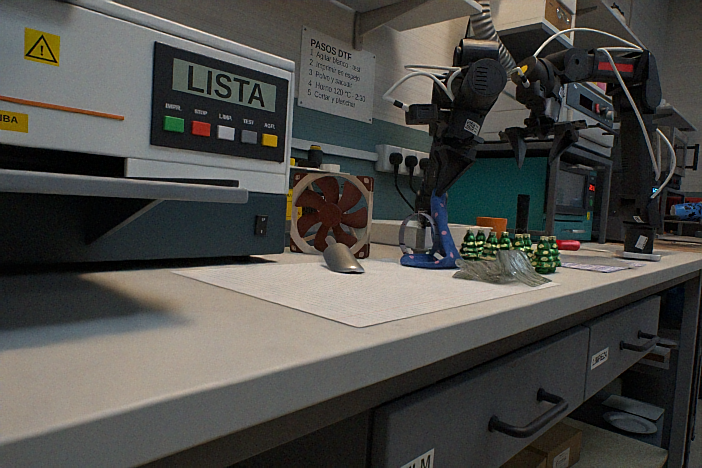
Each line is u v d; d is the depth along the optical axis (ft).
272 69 2.227
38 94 1.570
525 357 1.908
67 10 1.610
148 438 0.725
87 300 1.327
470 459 1.639
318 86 4.409
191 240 2.004
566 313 1.992
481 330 1.465
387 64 5.102
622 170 3.893
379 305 1.494
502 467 4.153
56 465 0.636
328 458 1.425
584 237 5.909
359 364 1.065
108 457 0.684
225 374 0.846
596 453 5.333
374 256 2.908
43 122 1.587
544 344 2.092
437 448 1.476
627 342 3.052
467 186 5.490
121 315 1.194
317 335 1.128
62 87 1.618
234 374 0.849
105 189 0.993
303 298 1.526
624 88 3.515
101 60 1.699
